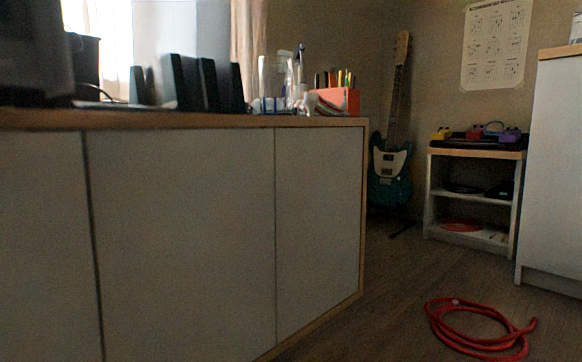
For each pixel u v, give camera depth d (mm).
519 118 1668
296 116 838
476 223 1783
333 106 953
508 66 1677
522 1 1613
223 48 725
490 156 1473
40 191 475
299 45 1179
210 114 658
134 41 872
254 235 781
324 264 1000
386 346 916
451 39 1855
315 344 926
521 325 1014
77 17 861
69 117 487
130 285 581
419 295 1187
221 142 688
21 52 399
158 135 589
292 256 889
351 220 1086
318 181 937
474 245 1626
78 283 522
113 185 543
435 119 1965
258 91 1347
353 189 1075
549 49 1103
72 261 512
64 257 504
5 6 458
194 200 656
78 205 510
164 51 749
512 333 927
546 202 1158
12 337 472
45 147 474
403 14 2036
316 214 946
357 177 1085
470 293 1201
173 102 636
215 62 751
